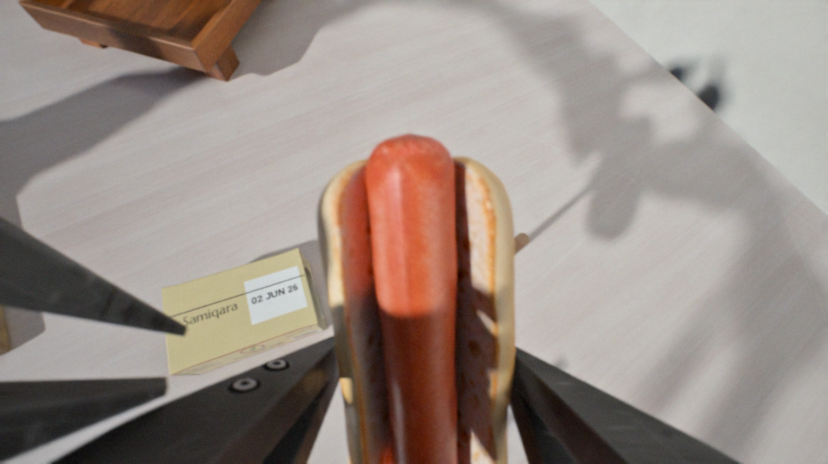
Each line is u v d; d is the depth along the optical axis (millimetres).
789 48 469
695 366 304
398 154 59
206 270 289
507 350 82
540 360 92
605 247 344
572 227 349
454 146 374
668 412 285
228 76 373
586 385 77
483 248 71
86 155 319
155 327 55
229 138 345
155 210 305
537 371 84
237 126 352
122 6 353
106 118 338
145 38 314
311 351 87
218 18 332
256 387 65
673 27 575
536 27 477
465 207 72
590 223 353
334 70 400
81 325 261
